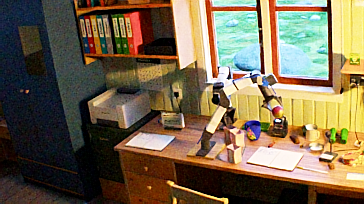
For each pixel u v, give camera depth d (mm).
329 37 2767
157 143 2976
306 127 2801
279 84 3053
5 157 4631
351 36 2629
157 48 3077
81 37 3405
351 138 2731
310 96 2907
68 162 3574
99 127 3402
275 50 2996
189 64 3310
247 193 3483
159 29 3327
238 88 2595
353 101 2770
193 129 3160
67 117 3388
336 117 2875
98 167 3597
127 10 3332
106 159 3505
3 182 4134
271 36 2972
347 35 2633
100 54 3355
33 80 3412
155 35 3375
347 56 2683
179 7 2960
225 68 2959
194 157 2750
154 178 2973
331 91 2813
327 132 2446
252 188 3456
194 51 3201
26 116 3647
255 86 3075
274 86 3026
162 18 3276
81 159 3568
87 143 3624
